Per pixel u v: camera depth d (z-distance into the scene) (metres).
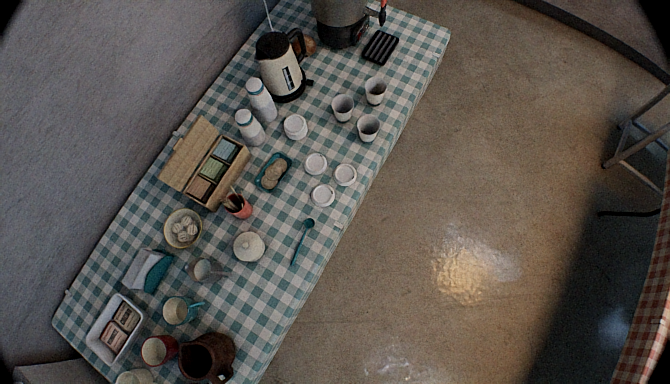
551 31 2.155
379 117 1.193
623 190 1.782
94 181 1.057
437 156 1.922
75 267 1.138
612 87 1.994
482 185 1.852
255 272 1.055
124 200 1.232
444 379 1.567
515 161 1.882
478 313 1.650
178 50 1.120
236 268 1.062
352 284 1.737
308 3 1.384
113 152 1.077
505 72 2.069
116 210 1.216
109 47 0.875
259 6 1.390
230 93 1.267
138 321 1.011
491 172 1.871
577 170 1.839
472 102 2.015
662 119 1.902
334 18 1.117
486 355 1.585
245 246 0.981
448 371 1.577
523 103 1.993
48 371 1.032
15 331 0.959
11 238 0.840
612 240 1.702
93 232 1.153
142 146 1.190
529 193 1.819
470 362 1.582
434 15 2.244
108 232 1.129
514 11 2.224
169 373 0.975
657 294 0.989
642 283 1.614
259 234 1.091
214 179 1.083
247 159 1.161
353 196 1.110
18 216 0.839
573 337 1.572
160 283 1.063
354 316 1.689
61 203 0.969
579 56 2.080
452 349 1.607
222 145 1.114
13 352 0.969
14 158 0.759
